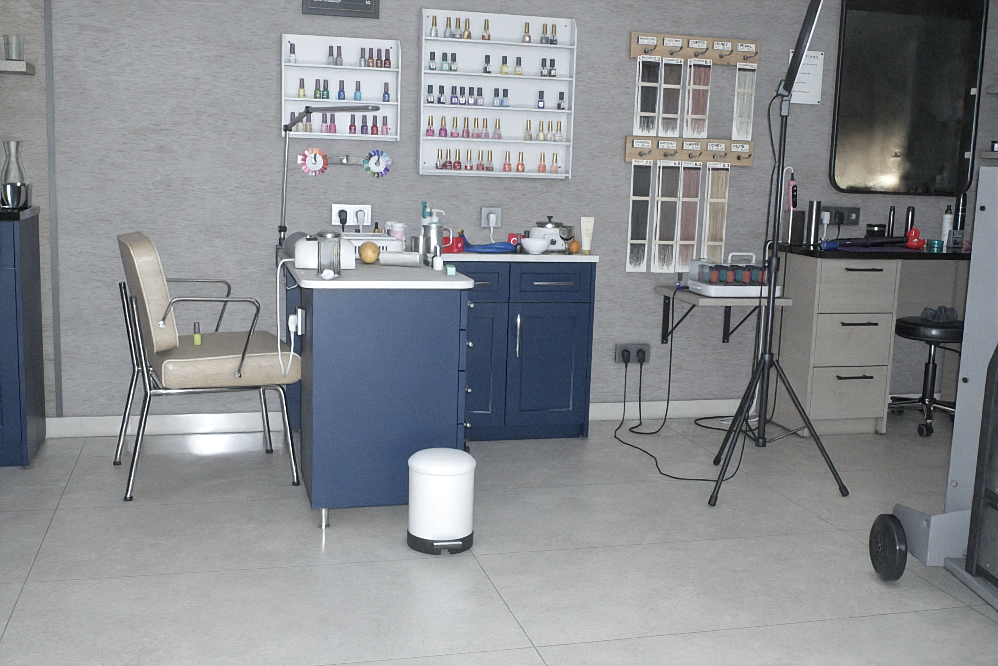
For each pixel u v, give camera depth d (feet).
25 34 12.788
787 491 12.359
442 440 10.711
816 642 8.383
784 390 15.312
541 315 13.926
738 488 12.418
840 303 14.624
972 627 8.739
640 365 15.440
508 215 14.704
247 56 13.488
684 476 12.836
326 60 13.708
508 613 8.755
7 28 12.726
